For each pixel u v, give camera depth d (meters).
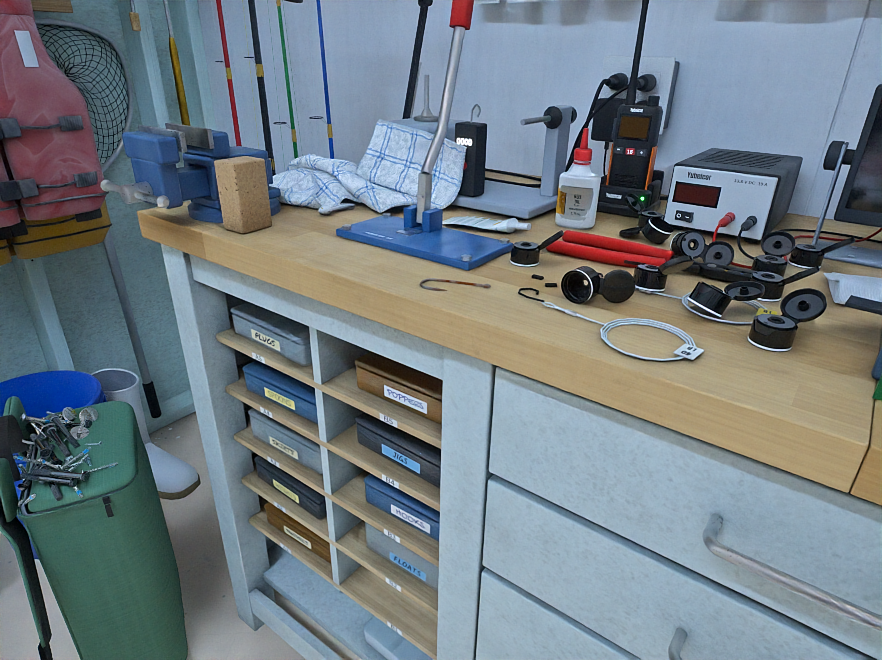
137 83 1.564
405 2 1.182
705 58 0.895
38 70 1.099
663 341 0.482
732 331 0.502
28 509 0.894
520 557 0.623
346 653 1.172
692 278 0.621
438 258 0.647
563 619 0.619
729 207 0.734
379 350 0.658
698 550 0.484
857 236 0.771
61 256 1.555
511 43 1.076
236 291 0.801
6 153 1.105
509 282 0.600
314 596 1.131
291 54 1.427
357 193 0.862
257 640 1.194
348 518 0.933
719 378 0.428
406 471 0.779
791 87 0.842
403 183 0.888
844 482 0.373
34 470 0.874
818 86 0.823
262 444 0.987
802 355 0.464
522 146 1.135
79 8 1.430
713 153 0.843
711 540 0.436
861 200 0.653
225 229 0.757
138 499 0.945
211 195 0.779
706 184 0.741
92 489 0.888
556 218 0.801
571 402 0.510
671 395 0.426
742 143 0.905
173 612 1.080
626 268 0.647
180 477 1.561
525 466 0.571
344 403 0.842
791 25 0.817
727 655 0.503
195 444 1.781
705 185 0.742
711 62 0.892
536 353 0.487
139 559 0.974
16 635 1.194
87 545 0.911
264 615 1.149
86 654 0.999
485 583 0.676
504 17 1.066
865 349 0.476
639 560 0.525
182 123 1.572
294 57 1.425
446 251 0.658
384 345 0.649
